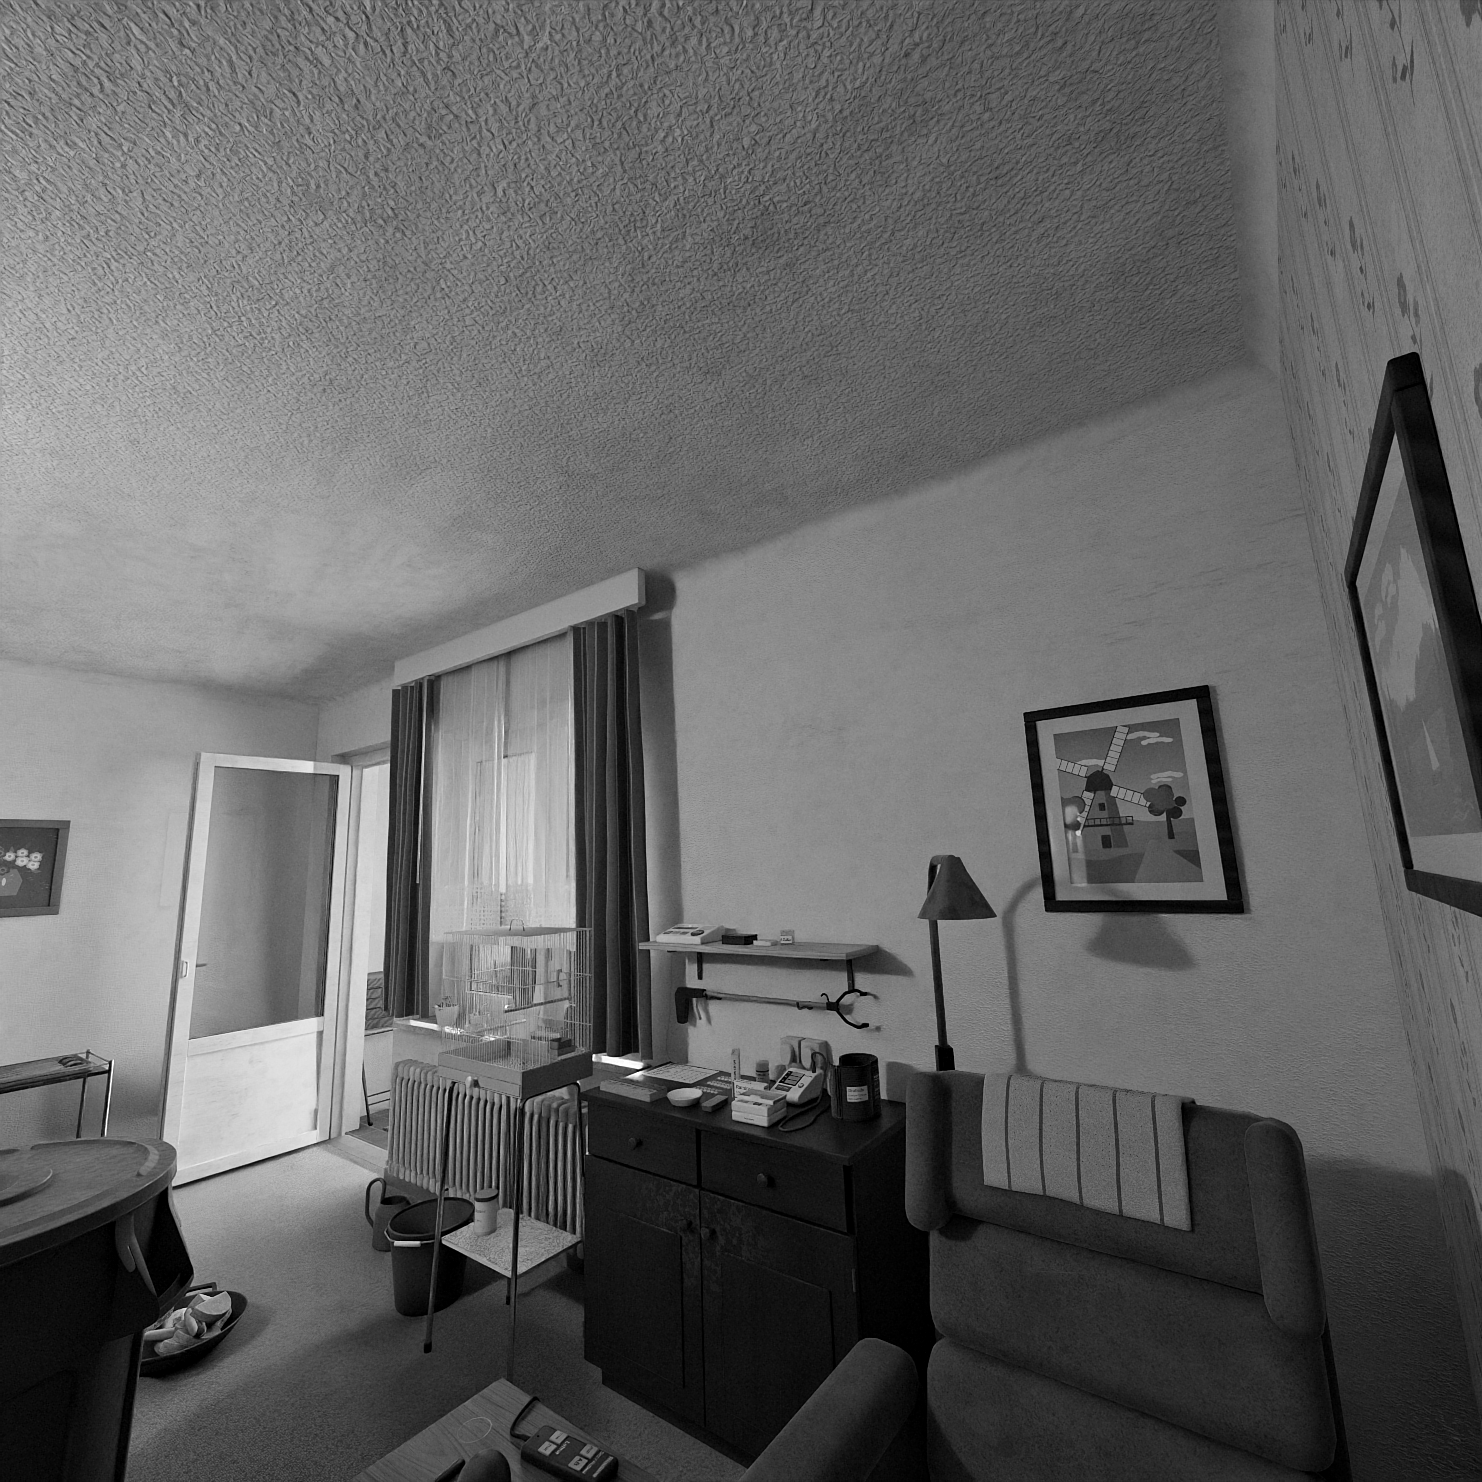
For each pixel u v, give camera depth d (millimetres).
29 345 1486
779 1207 1741
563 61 1002
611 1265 2034
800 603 2424
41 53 969
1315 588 1584
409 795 3435
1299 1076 1501
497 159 1135
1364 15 547
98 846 3678
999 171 1186
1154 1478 965
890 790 2141
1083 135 1132
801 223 1269
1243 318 1536
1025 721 1910
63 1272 1334
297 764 4183
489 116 1071
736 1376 1751
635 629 2666
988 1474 1071
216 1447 1892
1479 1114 826
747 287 1405
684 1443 1848
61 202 1180
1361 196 647
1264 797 1594
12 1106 3314
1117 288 1441
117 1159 1631
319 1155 3881
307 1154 3901
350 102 1044
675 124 1092
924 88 1054
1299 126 886
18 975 3387
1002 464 2039
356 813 4461
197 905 3711
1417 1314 1357
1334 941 1494
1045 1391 1075
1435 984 970
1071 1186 1108
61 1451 1332
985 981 1909
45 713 3587
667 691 2753
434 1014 3643
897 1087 2019
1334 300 854
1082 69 1036
